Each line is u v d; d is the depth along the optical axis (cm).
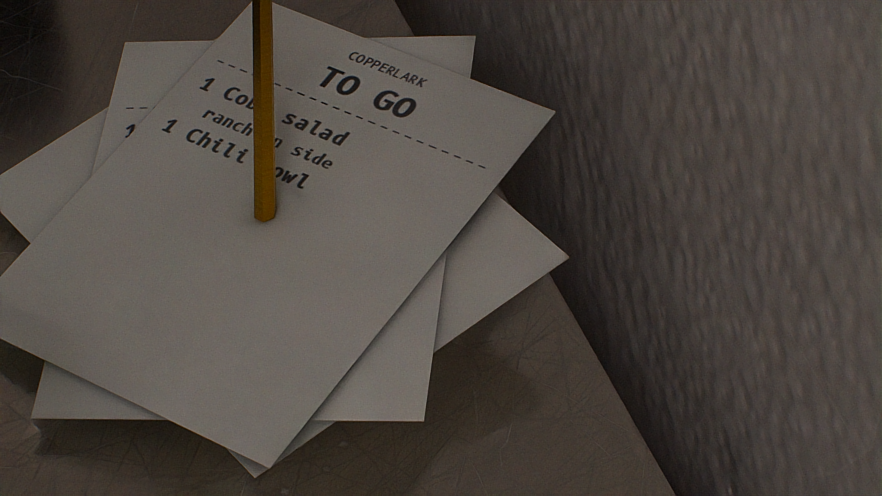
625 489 50.3
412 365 49.6
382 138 53.3
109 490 49.8
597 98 56.1
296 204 52.5
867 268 45.7
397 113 53.7
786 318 49.6
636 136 54.5
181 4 59.0
